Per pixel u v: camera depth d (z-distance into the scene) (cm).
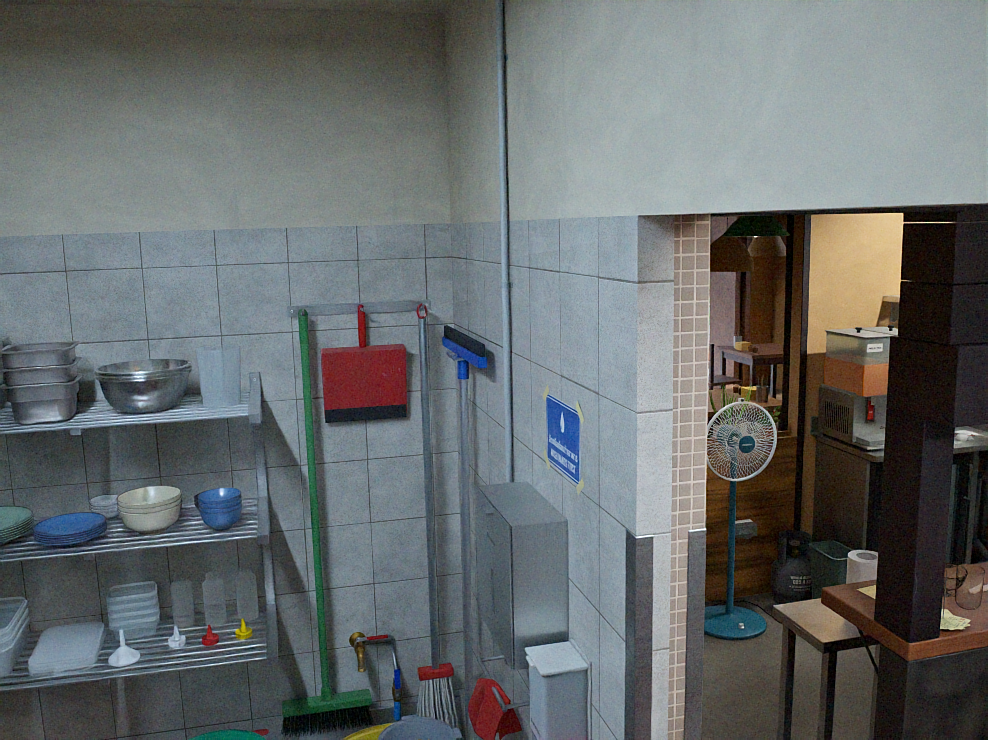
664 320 133.1
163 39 233.1
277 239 248.4
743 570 485.3
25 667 225.9
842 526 459.5
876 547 439.4
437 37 250.6
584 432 157.9
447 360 265.9
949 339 211.6
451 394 267.9
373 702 277.1
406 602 274.6
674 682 143.5
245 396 241.6
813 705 375.2
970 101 66.8
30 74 226.5
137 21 230.8
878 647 317.6
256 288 249.0
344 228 252.5
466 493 240.9
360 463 264.2
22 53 225.2
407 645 276.9
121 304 240.8
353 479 264.4
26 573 245.4
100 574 250.5
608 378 144.9
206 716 264.5
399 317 260.3
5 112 226.4
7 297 233.4
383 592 272.3
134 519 220.3
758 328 1082.8
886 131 76.3
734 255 629.0
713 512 474.9
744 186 100.0
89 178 233.9
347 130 248.5
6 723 250.2
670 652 142.4
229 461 254.6
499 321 211.7
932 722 238.2
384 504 268.0
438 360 265.2
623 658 146.0
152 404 219.1
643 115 125.1
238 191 243.8
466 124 232.1
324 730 265.6
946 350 212.7
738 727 360.8
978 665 239.1
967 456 444.9
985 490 512.0
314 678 271.1
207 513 224.1
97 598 251.3
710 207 108.0
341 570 267.9
